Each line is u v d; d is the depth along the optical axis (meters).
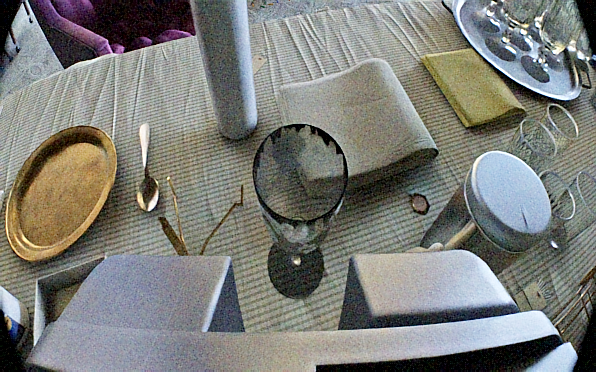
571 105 0.528
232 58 0.346
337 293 0.338
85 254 0.349
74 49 1.049
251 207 0.390
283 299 0.333
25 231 0.353
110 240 0.360
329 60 0.549
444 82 0.514
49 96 0.492
